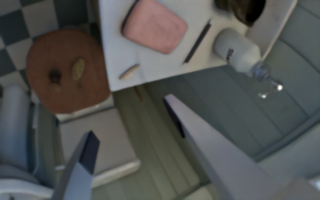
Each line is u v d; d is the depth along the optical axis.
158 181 0.792
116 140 0.732
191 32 0.240
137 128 1.007
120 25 0.172
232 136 0.505
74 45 0.444
